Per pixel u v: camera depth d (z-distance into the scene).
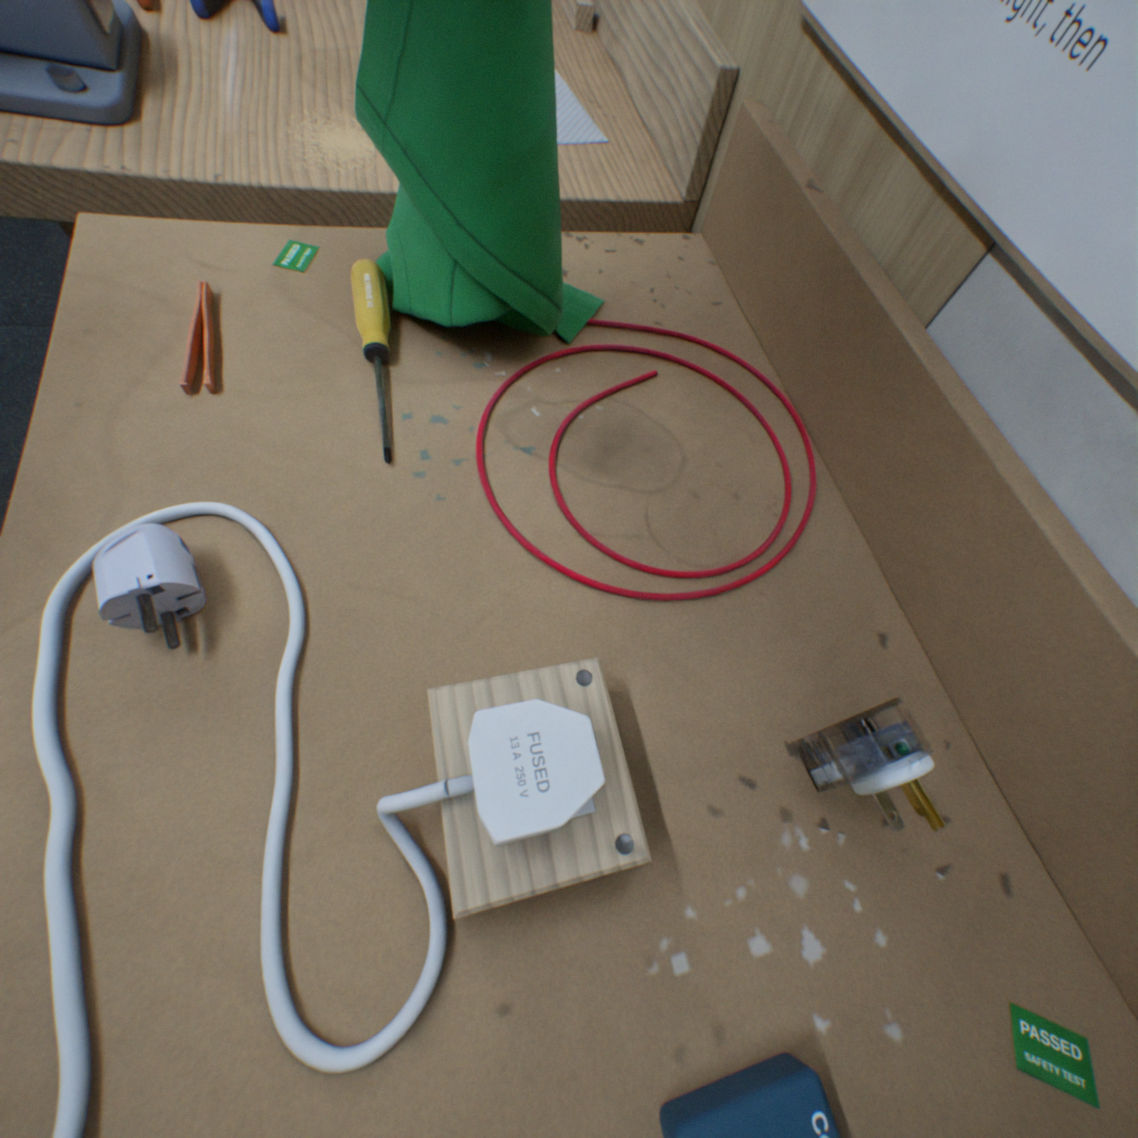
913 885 0.267
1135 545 0.240
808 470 0.388
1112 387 0.240
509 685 0.247
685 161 0.519
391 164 0.310
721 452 0.383
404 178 0.308
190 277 0.383
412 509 0.323
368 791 0.249
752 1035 0.229
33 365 1.390
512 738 0.213
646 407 0.392
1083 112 0.236
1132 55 0.221
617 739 0.243
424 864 0.233
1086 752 0.253
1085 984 0.260
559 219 0.329
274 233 0.418
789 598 0.334
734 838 0.264
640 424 0.384
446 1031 0.215
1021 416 0.276
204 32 0.529
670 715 0.288
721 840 0.263
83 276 0.367
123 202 0.436
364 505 0.319
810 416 0.400
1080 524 0.258
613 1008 0.226
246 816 0.238
